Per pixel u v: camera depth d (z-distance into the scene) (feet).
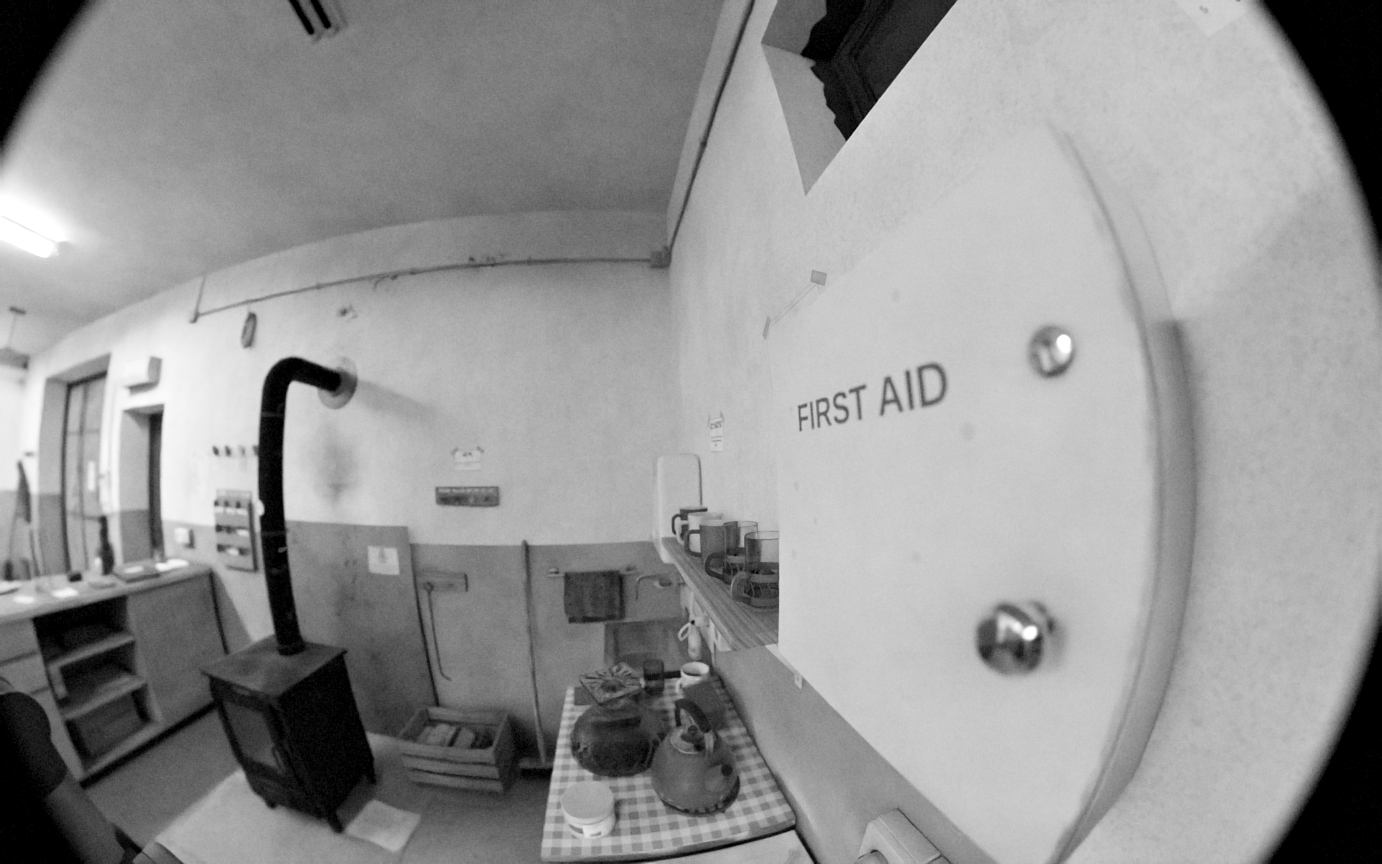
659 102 3.586
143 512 3.813
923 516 0.577
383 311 5.026
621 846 1.371
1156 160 0.231
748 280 2.481
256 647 2.792
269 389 3.207
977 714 0.384
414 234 5.206
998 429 0.422
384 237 5.092
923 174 0.864
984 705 0.376
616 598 5.083
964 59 0.556
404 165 3.839
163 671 2.040
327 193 3.780
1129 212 0.278
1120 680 0.190
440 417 5.104
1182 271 0.254
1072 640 0.269
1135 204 0.307
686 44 2.738
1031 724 0.287
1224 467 0.212
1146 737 0.215
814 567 0.963
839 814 1.166
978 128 0.617
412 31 1.949
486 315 5.355
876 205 1.118
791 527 1.112
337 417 4.748
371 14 1.567
